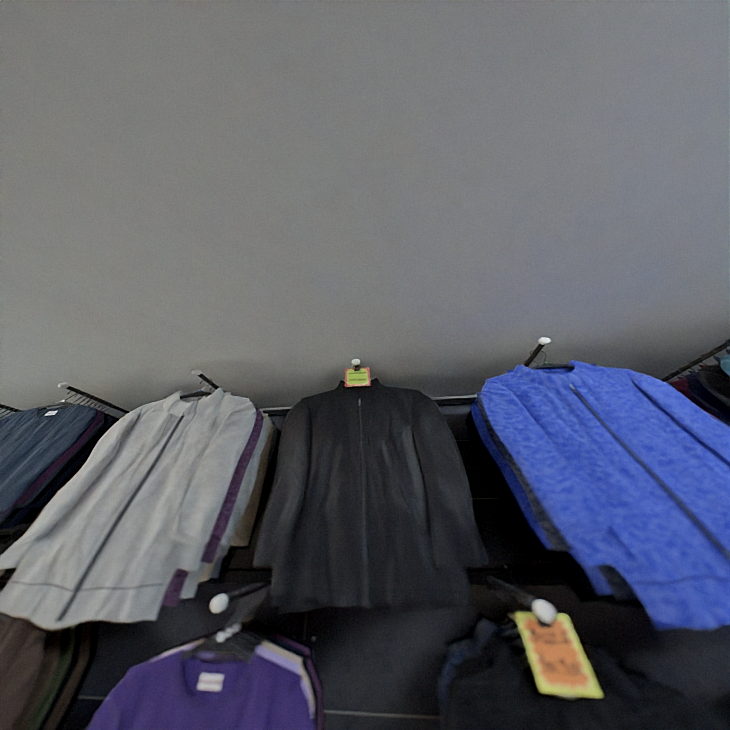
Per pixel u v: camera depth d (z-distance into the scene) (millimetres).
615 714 414
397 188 516
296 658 547
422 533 580
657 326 885
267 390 1254
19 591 573
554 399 751
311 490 678
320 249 627
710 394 785
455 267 675
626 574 462
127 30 350
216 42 359
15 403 1345
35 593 563
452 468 679
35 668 559
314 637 739
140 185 506
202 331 878
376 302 776
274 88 397
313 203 538
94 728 474
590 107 420
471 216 565
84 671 642
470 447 1113
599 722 409
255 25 348
